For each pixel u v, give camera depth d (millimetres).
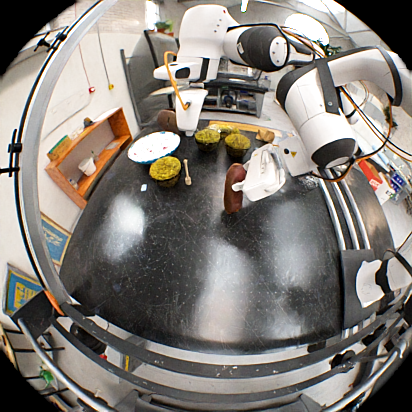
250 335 262
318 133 135
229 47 139
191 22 81
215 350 243
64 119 858
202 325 283
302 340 229
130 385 474
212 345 252
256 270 358
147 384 140
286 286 327
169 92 2210
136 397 343
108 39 625
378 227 396
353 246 363
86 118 1122
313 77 104
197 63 156
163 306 307
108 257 371
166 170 440
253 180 282
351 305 229
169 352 766
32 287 523
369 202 491
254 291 328
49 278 170
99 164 1550
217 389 543
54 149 767
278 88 158
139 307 300
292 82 130
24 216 118
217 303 315
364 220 427
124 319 275
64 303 196
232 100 3095
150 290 329
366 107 979
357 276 275
